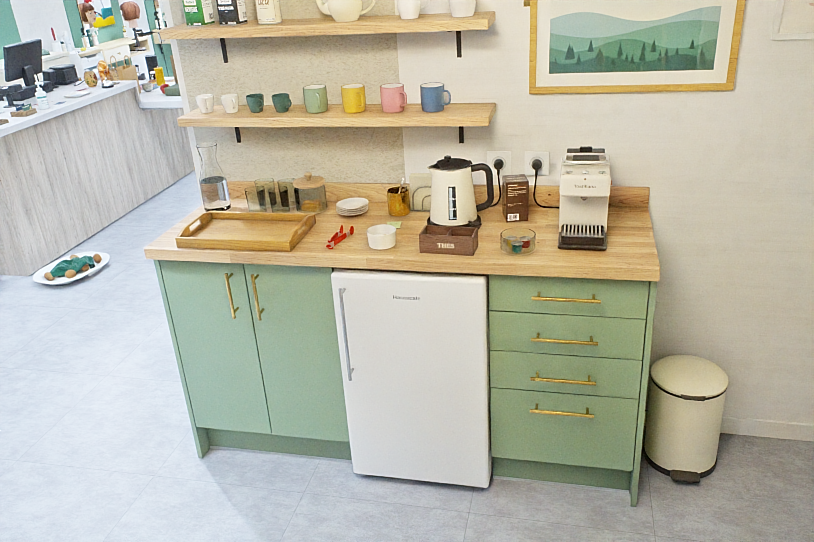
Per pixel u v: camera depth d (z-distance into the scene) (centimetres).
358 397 248.6
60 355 362.6
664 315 264.6
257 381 260.8
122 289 427.5
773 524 237.2
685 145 237.6
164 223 523.4
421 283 224.0
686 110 232.9
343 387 253.3
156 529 251.4
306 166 271.1
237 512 256.2
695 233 249.2
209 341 257.9
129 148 544.2
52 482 277.1
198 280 247.5
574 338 224.8
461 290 221.9
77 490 272.1
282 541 242.7
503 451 249.6
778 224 241.8
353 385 246.9
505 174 254.3
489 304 226.4
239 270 242.0
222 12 239.2
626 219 239.2
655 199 247.3
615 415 233.4
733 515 241.5
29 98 501.1
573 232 226.3
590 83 234.9
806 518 238.8
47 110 461.7
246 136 271.4
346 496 259.9
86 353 362.8
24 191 443.9
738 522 238.7
